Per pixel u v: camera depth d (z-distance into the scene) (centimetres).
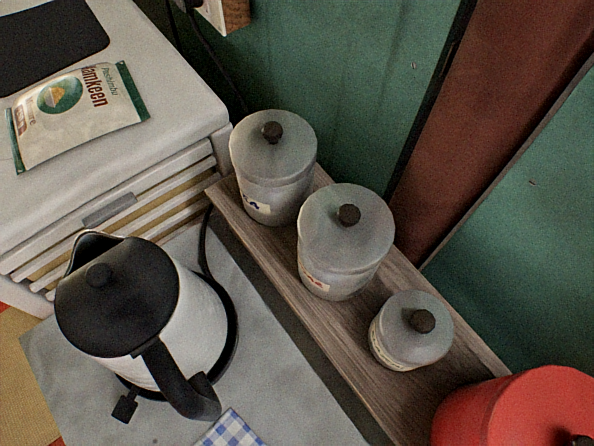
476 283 47.1
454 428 34.8
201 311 43.1
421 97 37.3
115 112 52.4
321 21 43.4
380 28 36.6
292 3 45.9
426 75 35.2
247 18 53.8
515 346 47.3
